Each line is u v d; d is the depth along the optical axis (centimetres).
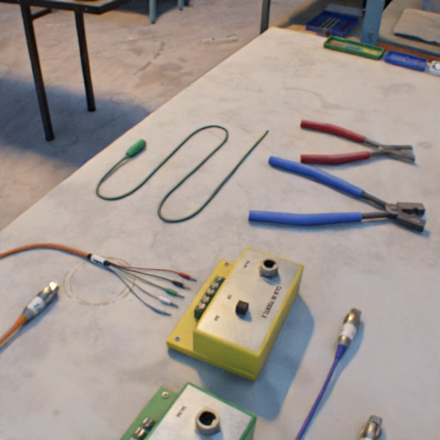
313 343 47.8
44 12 208.4
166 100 273.7
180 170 69.6
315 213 61.3
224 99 87.1
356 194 65.6
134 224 60.5
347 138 78.4
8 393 42.0
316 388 43.9
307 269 55.6
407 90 94.4
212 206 63.7
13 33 360.2
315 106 86.5
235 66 98.8
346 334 46.9
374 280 54.6
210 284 50.1
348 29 313.5
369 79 97.3
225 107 84.7
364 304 51.8
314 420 41.4
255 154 73.5
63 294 51.4
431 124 83.9
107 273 54.0
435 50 111.5
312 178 69.3
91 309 50.1
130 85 287.8
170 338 46.3
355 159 72.4
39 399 41.8
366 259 57.1
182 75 300.6
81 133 243.9
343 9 361.0
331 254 57.6
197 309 47.6
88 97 256.3
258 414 41.8
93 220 60.8
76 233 58.8
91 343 46.8
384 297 52.6
